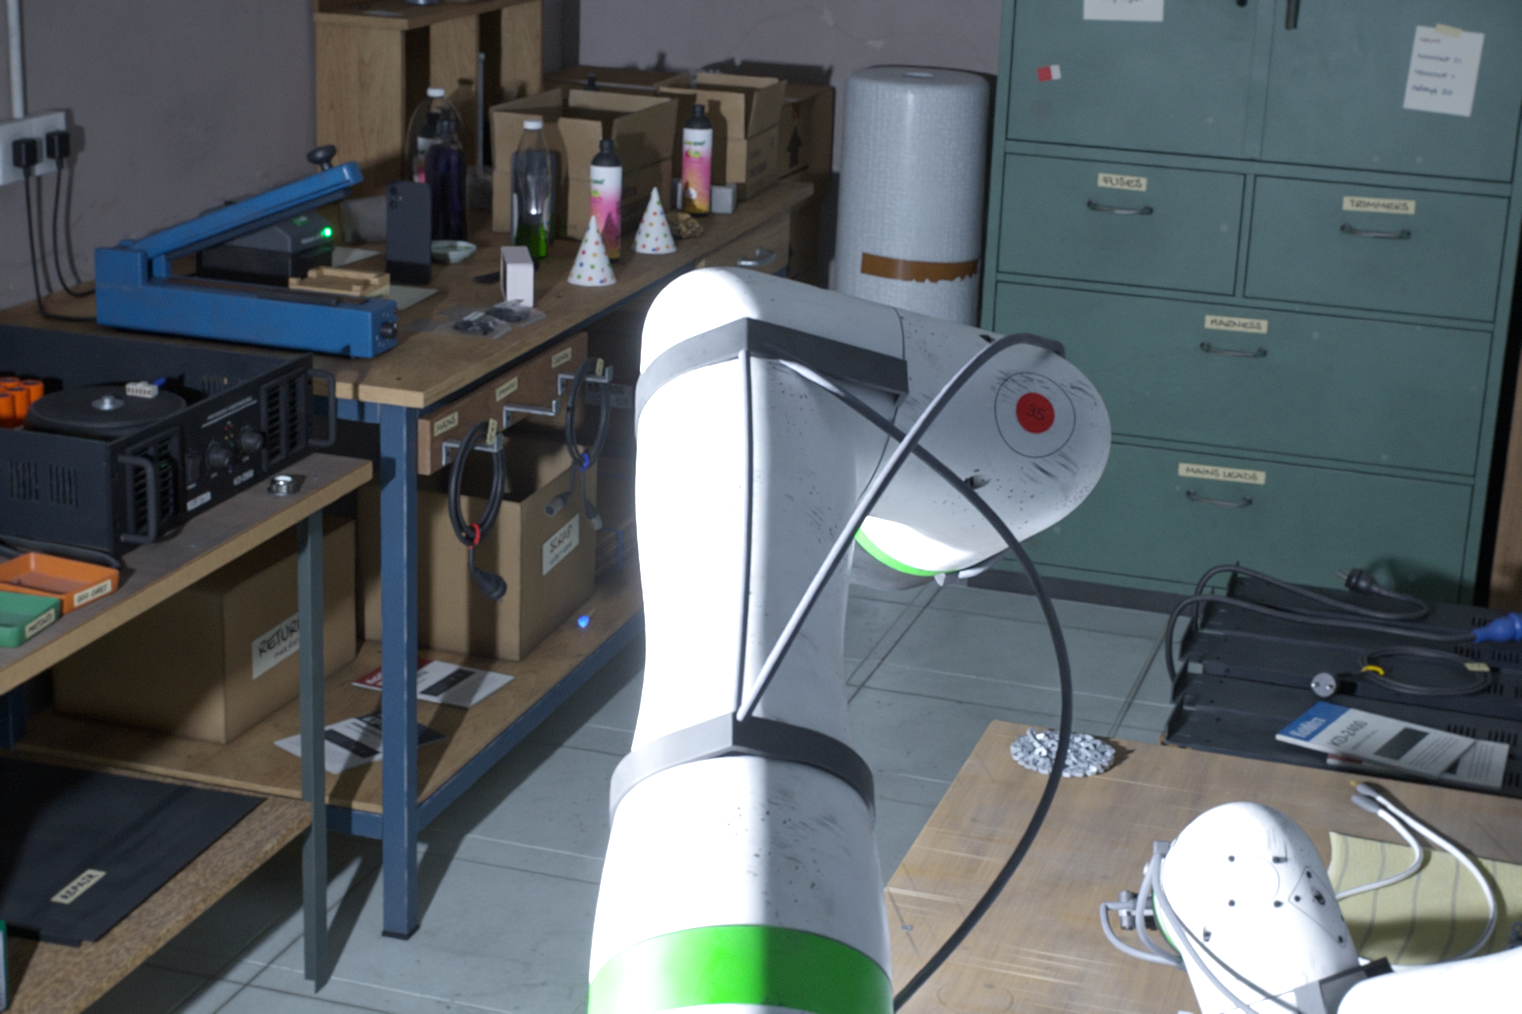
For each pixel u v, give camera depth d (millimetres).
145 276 3736
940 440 1210
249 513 3187
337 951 3754
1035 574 1174
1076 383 1241
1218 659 3693
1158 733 4705
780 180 5242
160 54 4234
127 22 4125
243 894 3921
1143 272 5150
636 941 1002
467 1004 3617
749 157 4980
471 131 5038
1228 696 3560
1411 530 5125
